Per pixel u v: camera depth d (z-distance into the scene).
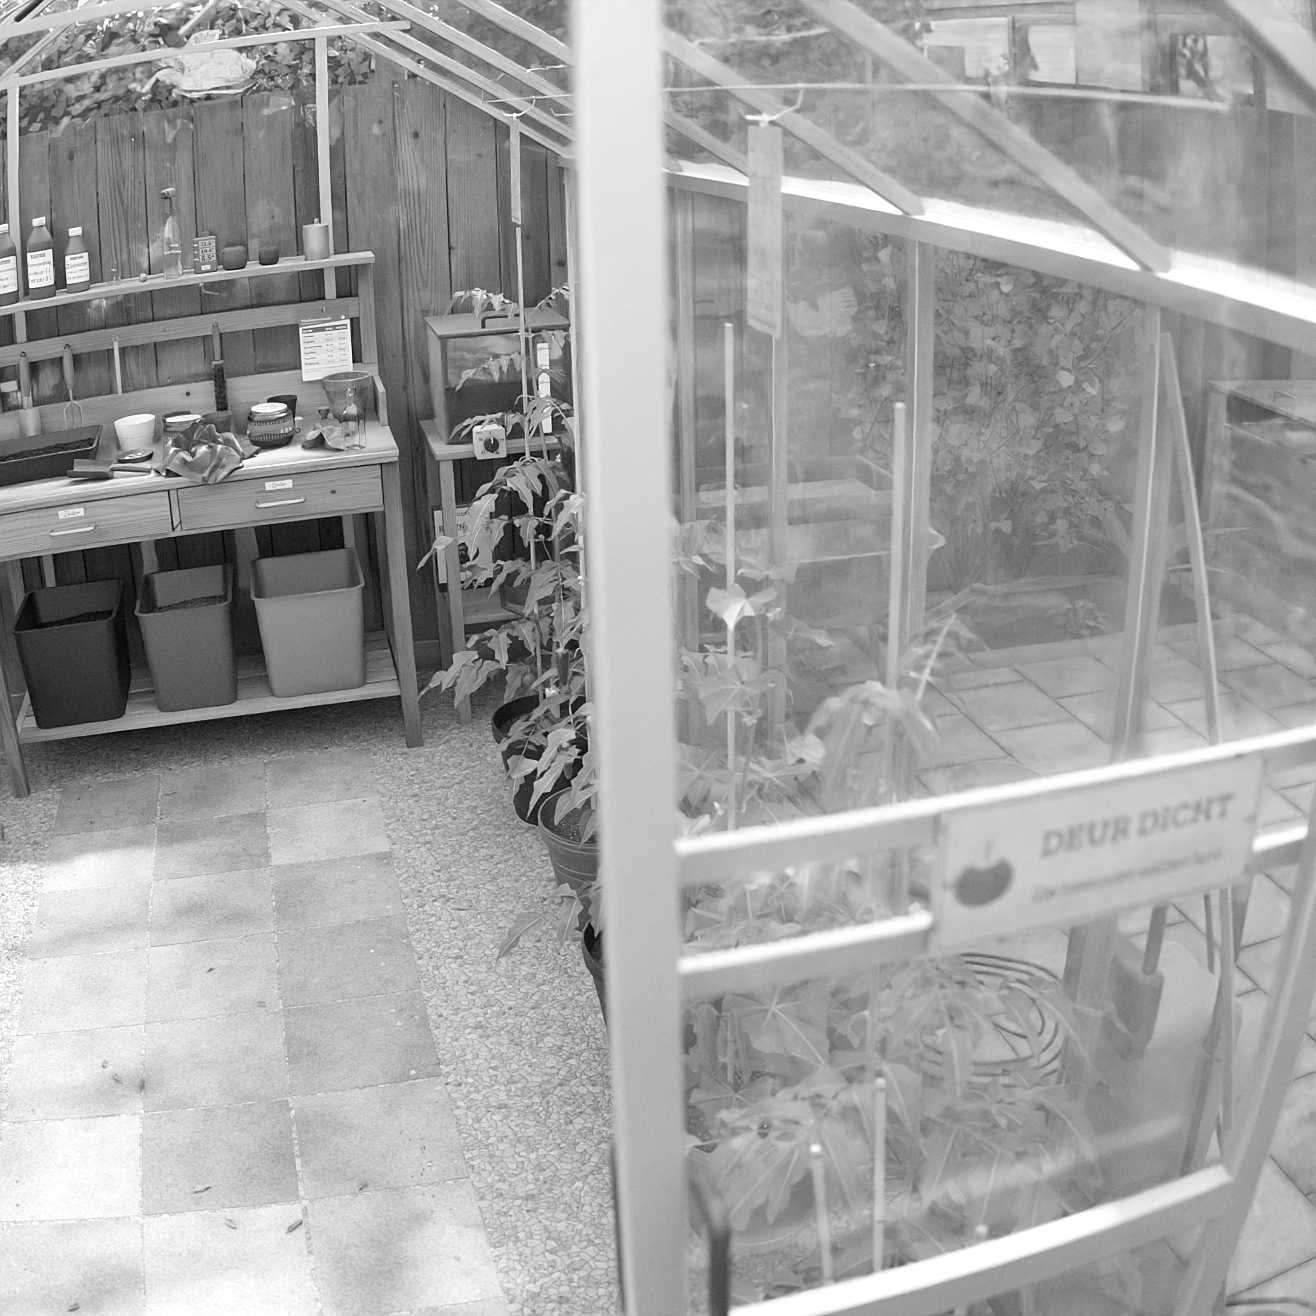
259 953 3.031
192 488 3.539
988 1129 1.513
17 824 3.562
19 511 3.409
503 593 3.929
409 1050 2.722
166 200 3.634
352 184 3.945
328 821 3.592
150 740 4.049
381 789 3.756
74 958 2.982
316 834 3.529
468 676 3.519
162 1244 2.170
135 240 3.816
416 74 3.844
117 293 3.665
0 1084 2.540
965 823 0.796
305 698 3.897
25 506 3.407
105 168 3.704
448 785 3.773
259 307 3.936
